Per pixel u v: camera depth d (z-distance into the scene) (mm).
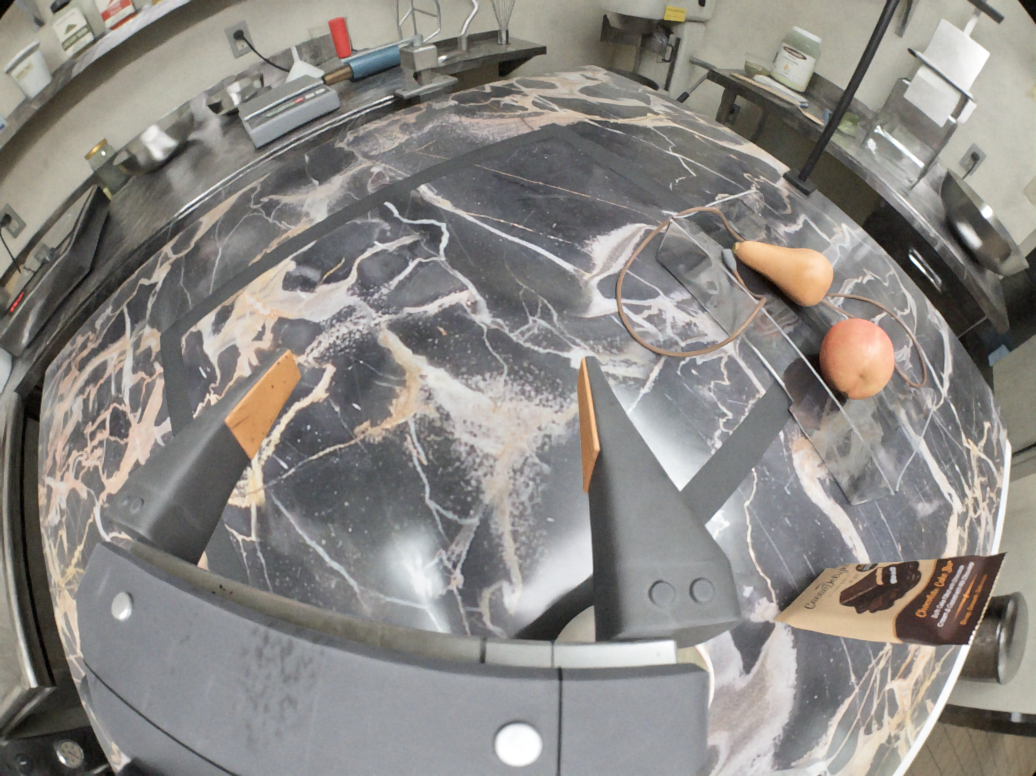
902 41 401
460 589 242
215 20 465
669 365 317
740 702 195
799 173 467
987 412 295
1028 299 802
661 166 459
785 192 462
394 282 356
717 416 297
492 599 239
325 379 310
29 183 325
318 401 301
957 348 346
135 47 347
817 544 246
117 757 116
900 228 609
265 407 102
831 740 162
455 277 357
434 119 520
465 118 517
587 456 89
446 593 240
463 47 963
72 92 281
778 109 703
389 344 325
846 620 150
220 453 82
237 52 598
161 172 563
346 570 244
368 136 503
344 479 274
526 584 244
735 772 166
